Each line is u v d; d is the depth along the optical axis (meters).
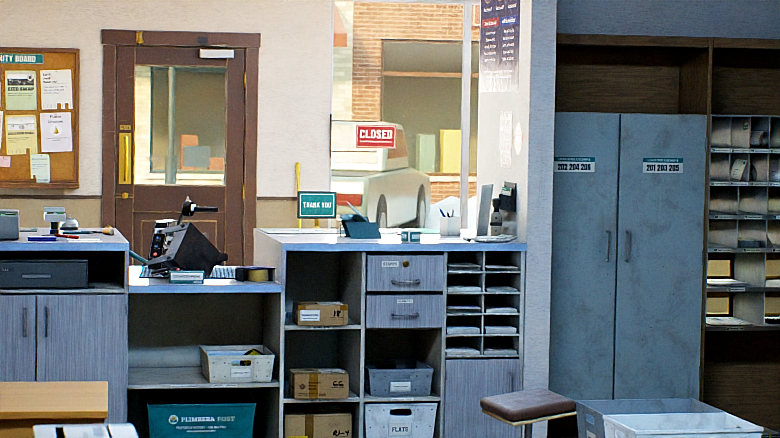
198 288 8.132
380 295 8.300
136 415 8.674
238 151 13.675
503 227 8.811
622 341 9.073
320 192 11.039
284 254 8.201
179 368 8.652
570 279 8.999
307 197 11.025
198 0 13.546
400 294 8.803
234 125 13.657
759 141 9.180
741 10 9.401
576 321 9.019
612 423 6.774
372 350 8.882
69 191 13.446
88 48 13.409
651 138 9.037
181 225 8.307
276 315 8.350
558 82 9.344
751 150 9.157
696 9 9.353
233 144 13.664
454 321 8.739
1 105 13.299
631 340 9.082
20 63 13.307
